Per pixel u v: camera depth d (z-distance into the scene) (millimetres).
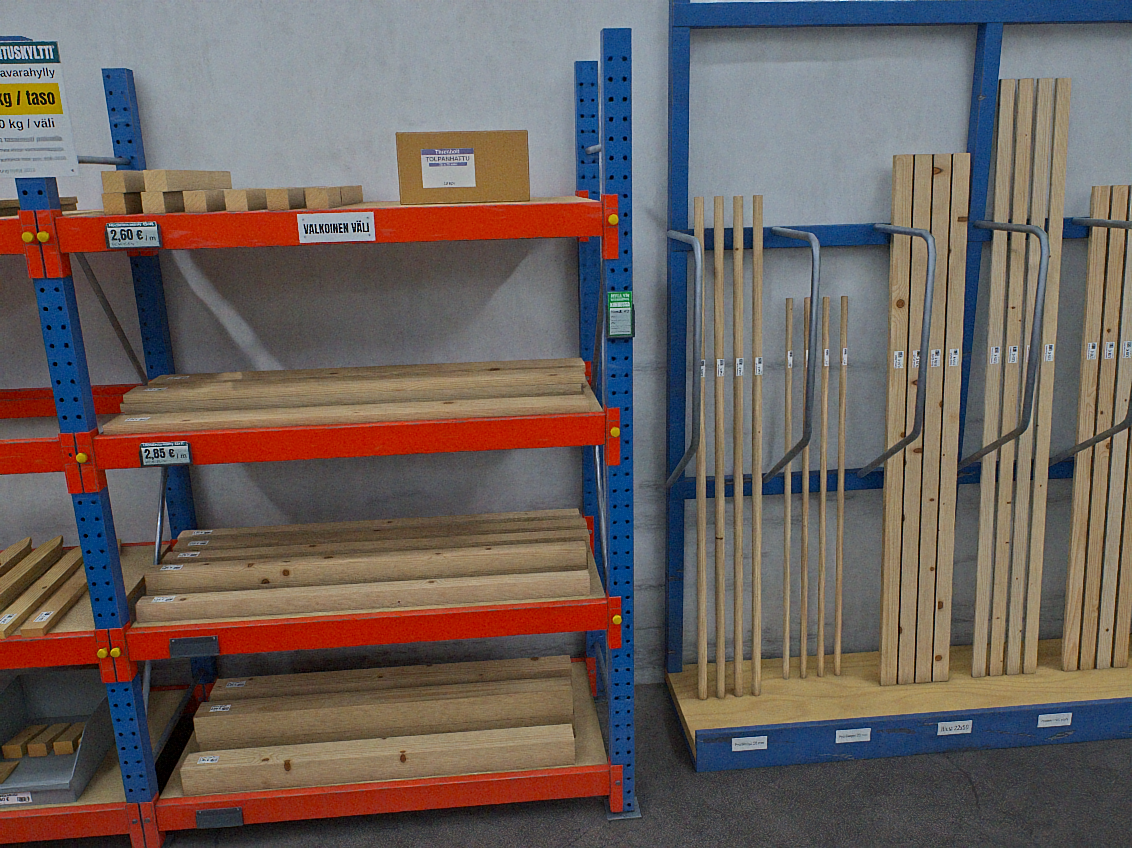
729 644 2988
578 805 2430
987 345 2672
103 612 2113
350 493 2736
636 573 2891
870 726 2560
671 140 2482
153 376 2523
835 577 2958
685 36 2413
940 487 2719
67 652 2132
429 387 2192
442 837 2325
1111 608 2844
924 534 2740
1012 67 2579
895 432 2677
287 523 2743
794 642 3008
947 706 2702
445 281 2595
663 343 2700
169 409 2151
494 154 2070
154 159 2441
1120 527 2800
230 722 2379
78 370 1966
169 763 2651
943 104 2589
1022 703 2707
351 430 2052
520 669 2557
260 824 2389
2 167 1841
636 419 2755
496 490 2775
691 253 2637
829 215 2644
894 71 2553
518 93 2479
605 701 2900
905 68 2553
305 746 2358
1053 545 2999
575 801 2446
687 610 2942
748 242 2571
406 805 2323
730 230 2557
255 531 2476
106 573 2089
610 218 1955
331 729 2411
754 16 2413
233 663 2848
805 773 2535
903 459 2707
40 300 1918
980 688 2790
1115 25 2574
